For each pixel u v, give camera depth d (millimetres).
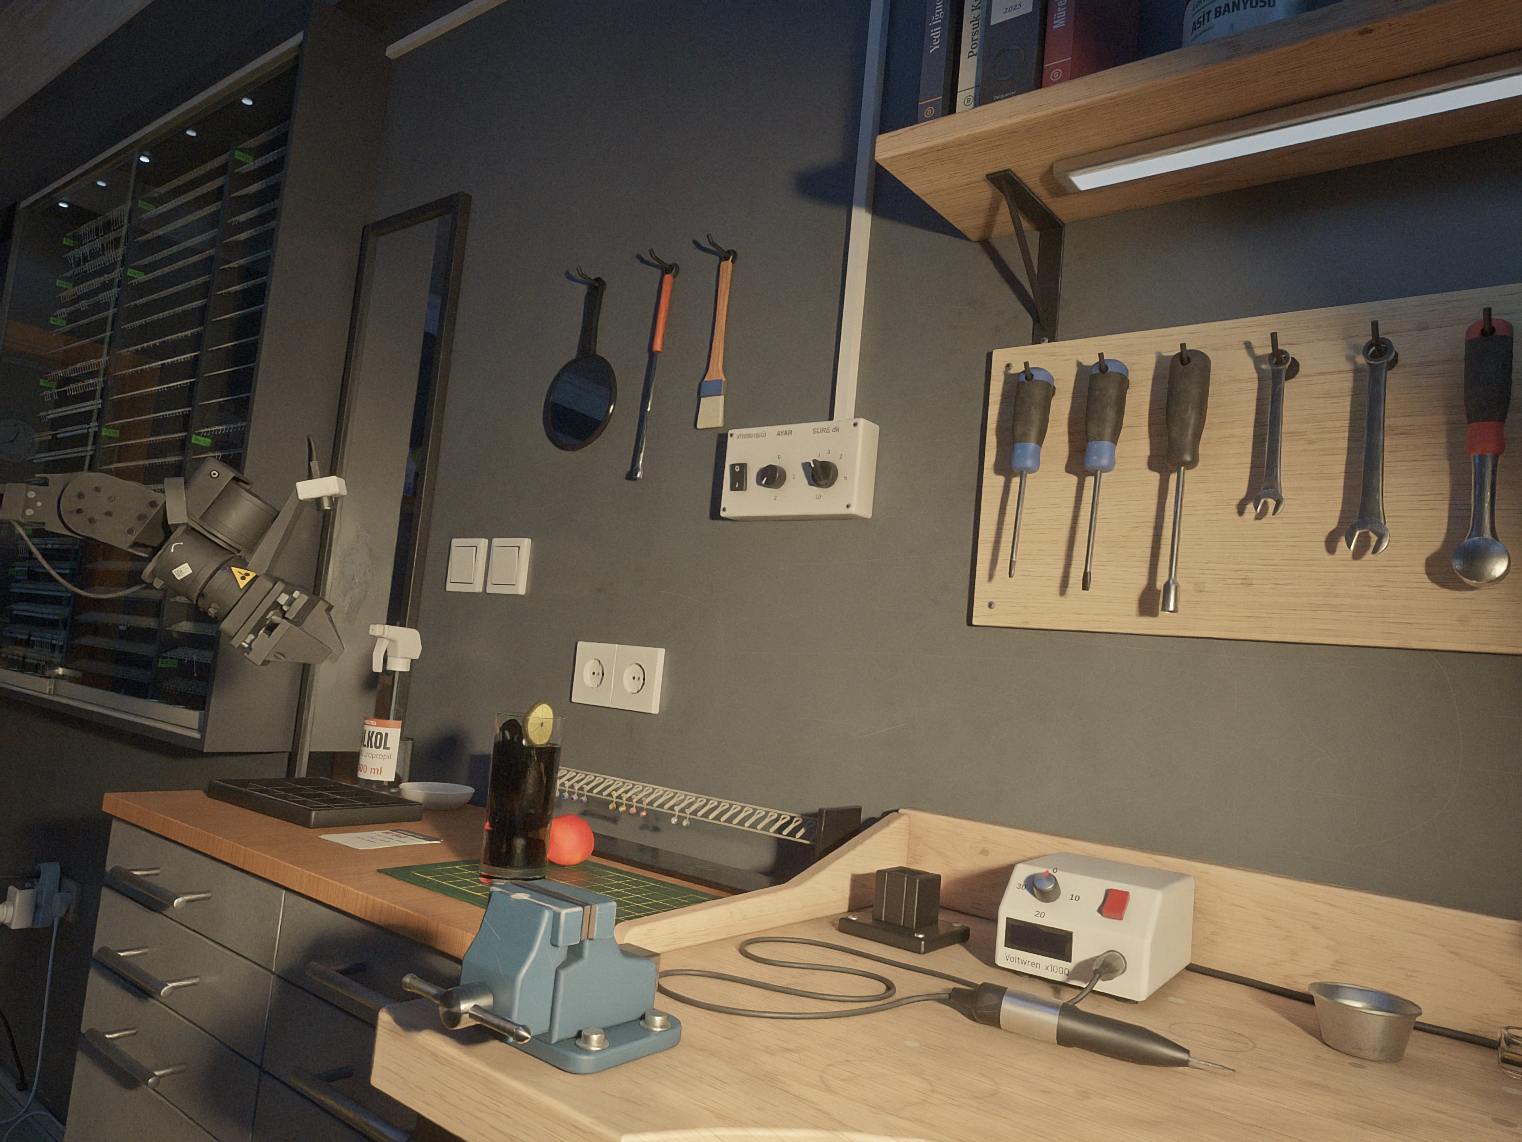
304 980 965
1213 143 835
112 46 2632
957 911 963
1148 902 731
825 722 1133
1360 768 816
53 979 2315
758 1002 648
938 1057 582
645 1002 568
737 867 1181
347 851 1067
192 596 935
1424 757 791
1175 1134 508
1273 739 857
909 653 1080
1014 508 1012
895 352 1142
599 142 1513
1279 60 746
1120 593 936
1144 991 706
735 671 1221
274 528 953
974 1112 511
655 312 1390
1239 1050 644
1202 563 896
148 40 2475
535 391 1527
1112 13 936
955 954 810
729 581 1246
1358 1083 605
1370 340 813
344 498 1797
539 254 1566
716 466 1284
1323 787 830
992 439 1036
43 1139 2185
